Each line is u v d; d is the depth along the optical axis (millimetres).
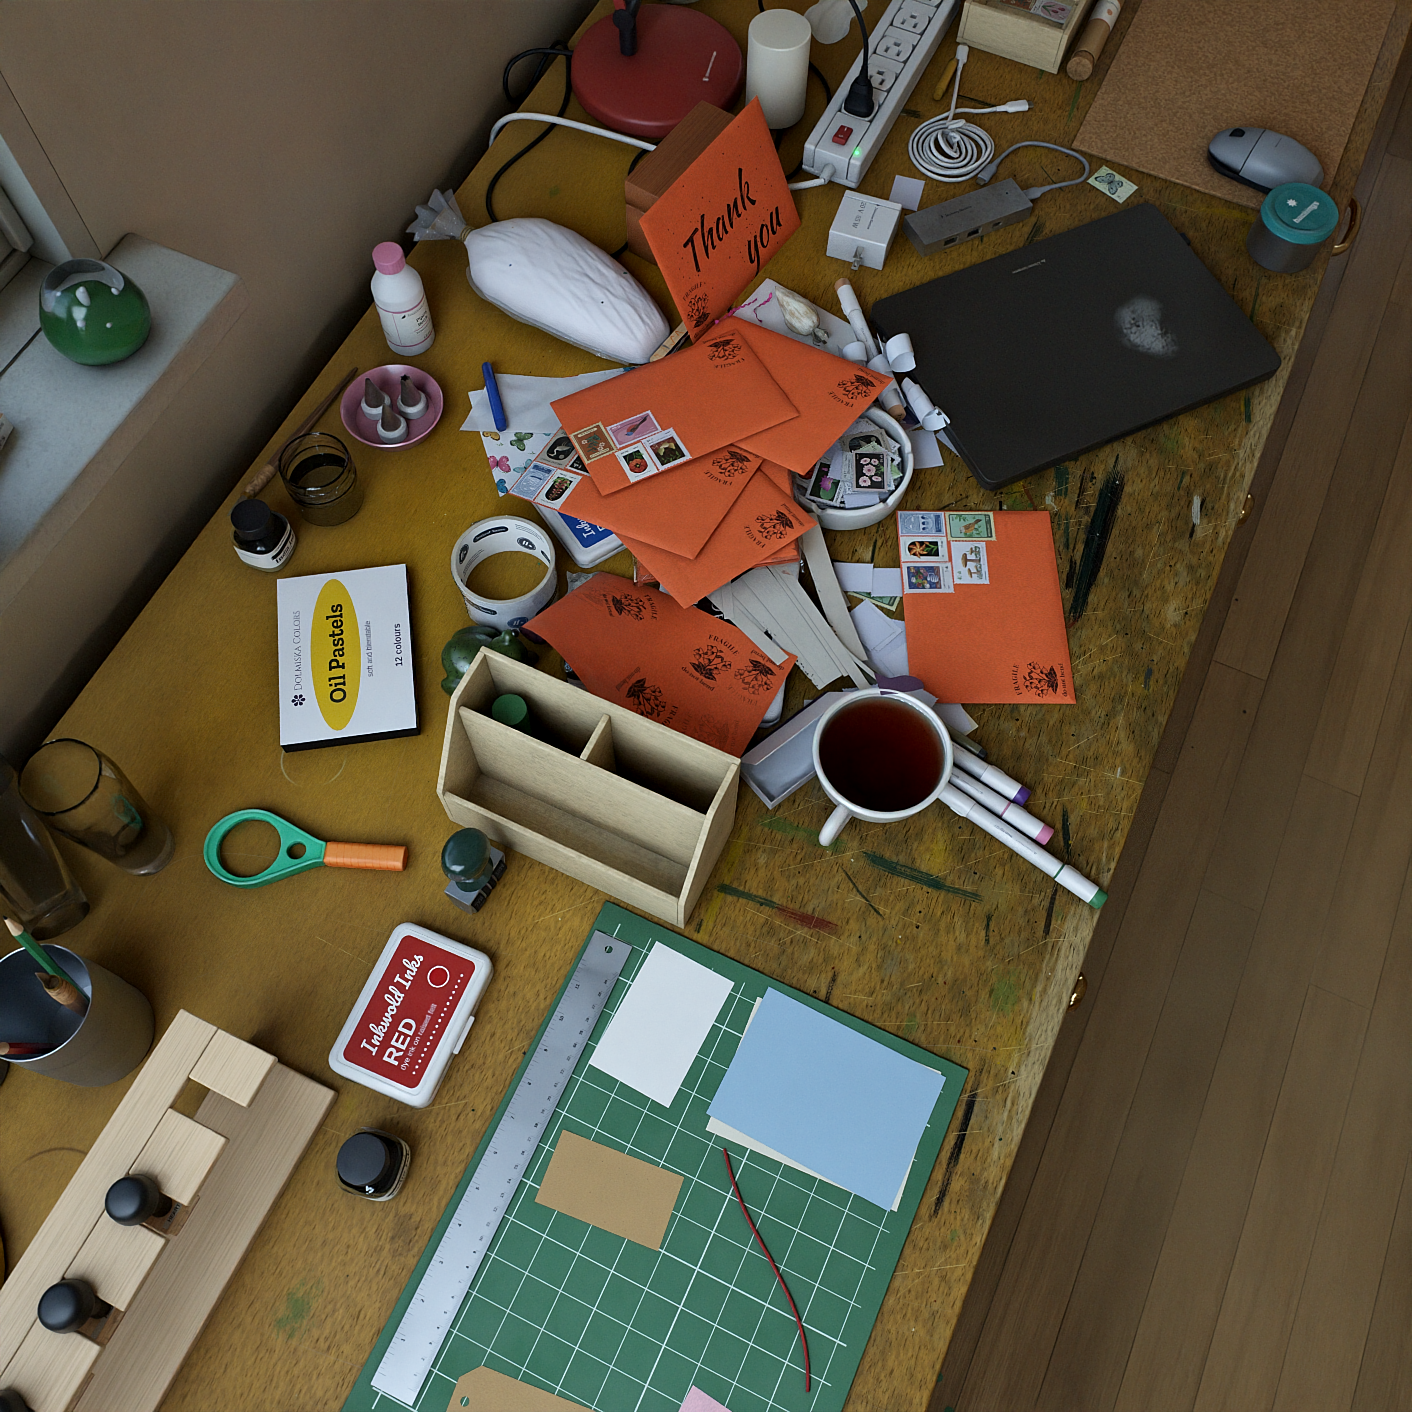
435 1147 886
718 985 932
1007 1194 1585
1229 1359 1512
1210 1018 1678
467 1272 849
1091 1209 1579
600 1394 822
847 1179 878
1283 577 1958
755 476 1070
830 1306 845
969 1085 908
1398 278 2209
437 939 926
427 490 1111
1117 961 1708
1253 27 1362
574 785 916
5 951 939
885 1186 876
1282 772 1824
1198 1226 1572
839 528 1093
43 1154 881
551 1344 834
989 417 1131
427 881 965
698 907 960
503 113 1365
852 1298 847
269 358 1153
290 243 1113
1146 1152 1607
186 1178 756
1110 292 1192
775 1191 874
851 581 1076
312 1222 866
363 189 1182
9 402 862
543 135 1283
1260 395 1165
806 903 962
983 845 983
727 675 1014
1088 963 1706
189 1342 824
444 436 1135
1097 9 1344
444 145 1281
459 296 1201
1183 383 1149
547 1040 913
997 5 1369
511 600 1012
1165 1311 1532
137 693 1027
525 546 1077
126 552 1076
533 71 1388
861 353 1147
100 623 1082
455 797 933
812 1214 869
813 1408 821
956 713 1028
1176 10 1372
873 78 1279
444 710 1024
